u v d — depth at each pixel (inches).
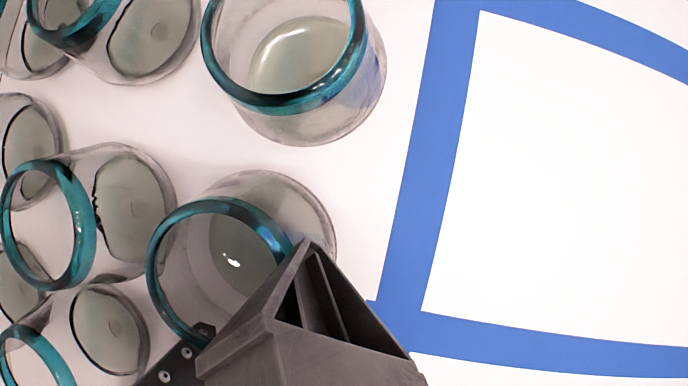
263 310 3.01
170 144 10.40
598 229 9.87
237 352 2.93
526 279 10.10
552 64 9.63
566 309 10.09
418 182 10.07
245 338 2.93
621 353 10.07
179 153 10.40
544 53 9.62
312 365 2.98
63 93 10.51
